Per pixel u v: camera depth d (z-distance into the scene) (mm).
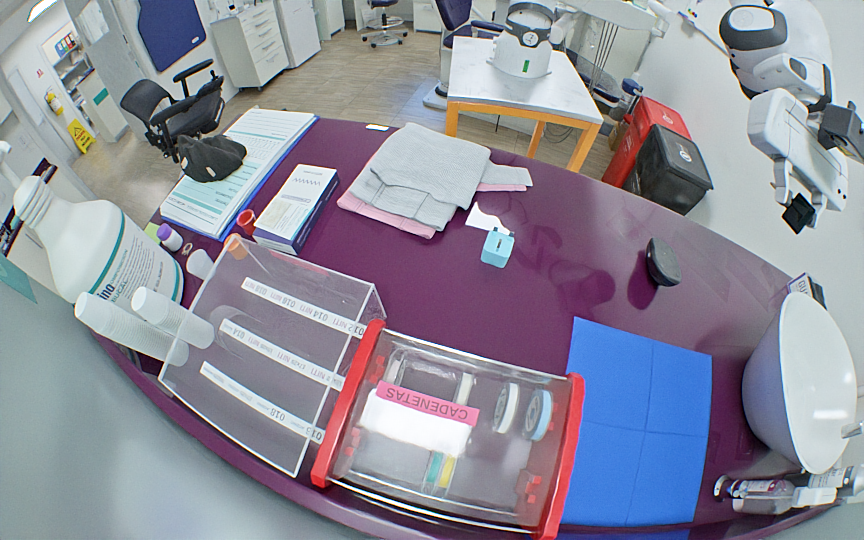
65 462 52
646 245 462
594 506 279
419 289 408
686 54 1148
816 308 280
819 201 160
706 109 1015
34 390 64
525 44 587
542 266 432
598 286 421
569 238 458
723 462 285
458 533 212
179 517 96
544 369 364
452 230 454
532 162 534
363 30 3022
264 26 1821
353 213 462
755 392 278
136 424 161
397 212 449
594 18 2099
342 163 514
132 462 110
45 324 140
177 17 1216
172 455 161
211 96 1290
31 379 67
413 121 2015
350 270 417
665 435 317
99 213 213
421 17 2726
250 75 2072
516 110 621
